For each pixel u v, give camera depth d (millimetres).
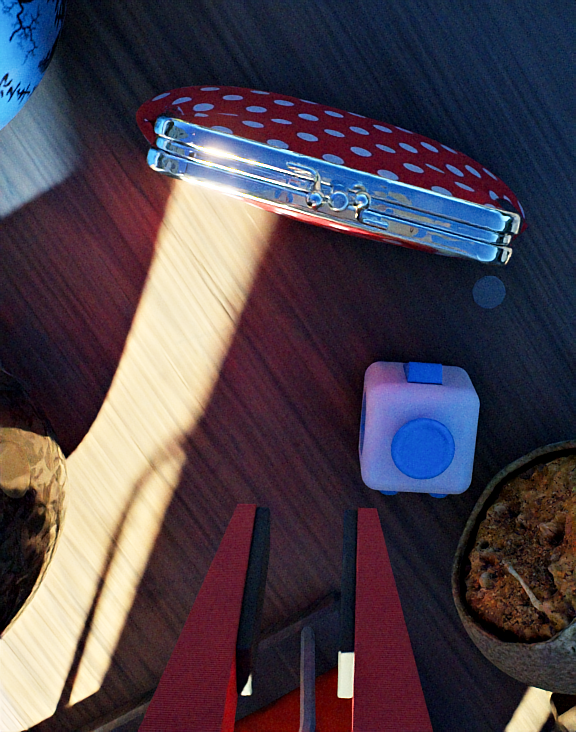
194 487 395
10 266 375
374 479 365
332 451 396
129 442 390
